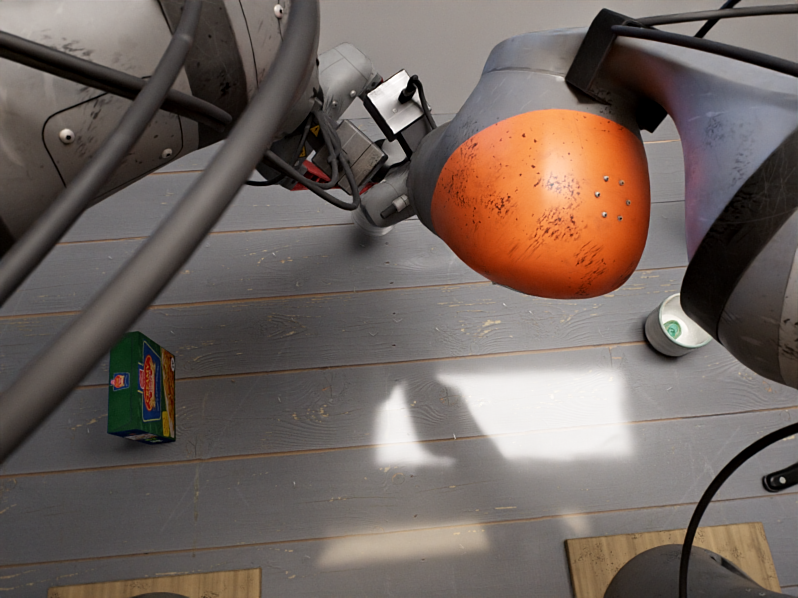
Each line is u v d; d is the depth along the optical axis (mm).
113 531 783
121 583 749
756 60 229
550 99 319
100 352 55
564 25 864
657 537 779
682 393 862
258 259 928
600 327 897
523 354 879
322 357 873
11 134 198
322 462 819
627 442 835
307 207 963
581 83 313
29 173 209
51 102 204
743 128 232
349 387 857
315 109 423
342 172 435
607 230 309
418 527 791
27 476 806
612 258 316
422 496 805
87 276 913
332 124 435
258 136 69
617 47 301
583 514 800
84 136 217
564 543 786
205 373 861
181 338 880
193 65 237
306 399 850
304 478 811
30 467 810
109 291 55
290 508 797
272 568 770
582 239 305
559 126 312
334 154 397
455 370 869
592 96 316
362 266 927
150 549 776
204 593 746
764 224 215
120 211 955
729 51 237
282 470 814
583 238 305
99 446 822
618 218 310
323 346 879
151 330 883
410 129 484
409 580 767
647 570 726
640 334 894
